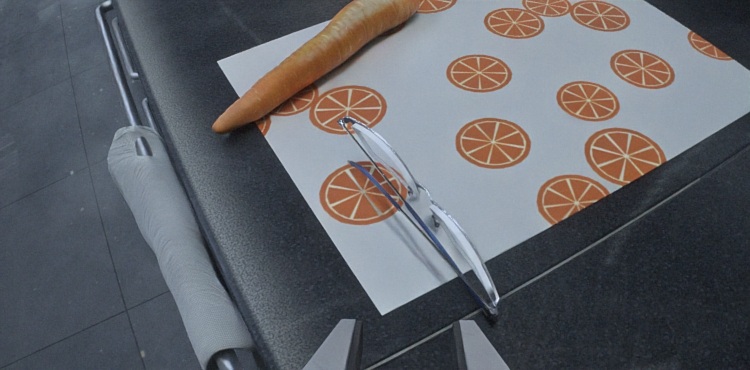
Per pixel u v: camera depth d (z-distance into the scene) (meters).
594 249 0.292
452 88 0.385
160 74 0.428
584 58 0.400
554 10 0.445
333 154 0.351
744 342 0.247
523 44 0.415
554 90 0.377
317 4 0.476
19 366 1.295
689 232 0.293
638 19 0.433
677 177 0.320
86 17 2.483
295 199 0.331
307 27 0.452
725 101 0.362
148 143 0.521
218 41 0.451
